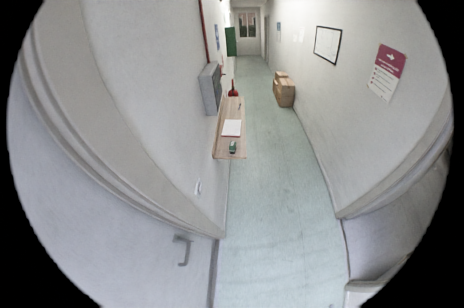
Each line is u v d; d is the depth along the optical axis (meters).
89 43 0.115
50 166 0.090
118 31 0.166
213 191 0.918
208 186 0.794
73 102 0.099
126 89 0.214
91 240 0.121
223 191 1.378
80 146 0.118
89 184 0.168
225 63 1.863
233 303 0.597
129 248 0.211
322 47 1.461
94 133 0.134
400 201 0.856
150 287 0.196
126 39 0.191
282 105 2.924
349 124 1.141
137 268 0.200
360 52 0.826
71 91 0.094
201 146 0.702
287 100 2.832
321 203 1.331
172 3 0.332
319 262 0.799
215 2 1.067
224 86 1.703
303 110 2.380
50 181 0.083
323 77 1.592
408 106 0.418
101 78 0.142
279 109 2.897
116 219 0.211
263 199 1.514
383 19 0.423
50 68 0.058
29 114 0.054
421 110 0.302
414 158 0.344
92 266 0.083
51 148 0.098
